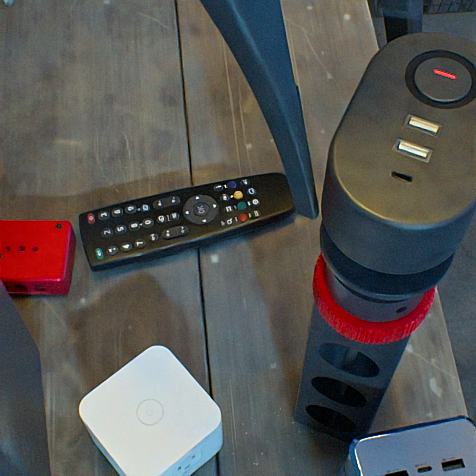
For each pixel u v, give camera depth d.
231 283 0.714
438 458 0.486
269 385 0.669
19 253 0.696
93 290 0.711
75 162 0.775
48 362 0.679
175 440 0.584
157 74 0.827
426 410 0.659
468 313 1.571
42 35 0.852
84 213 0.722
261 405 0.661
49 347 0.686
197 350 0.684
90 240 0.708
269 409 0.660
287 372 0.675
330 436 0.649
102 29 0.856
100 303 0.705
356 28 0.855
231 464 0.639
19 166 0.774
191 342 0.688
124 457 0.579
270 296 0.708
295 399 0.664
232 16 0.309
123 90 0.817
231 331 0.692
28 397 0.594
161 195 0.731
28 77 0.825
